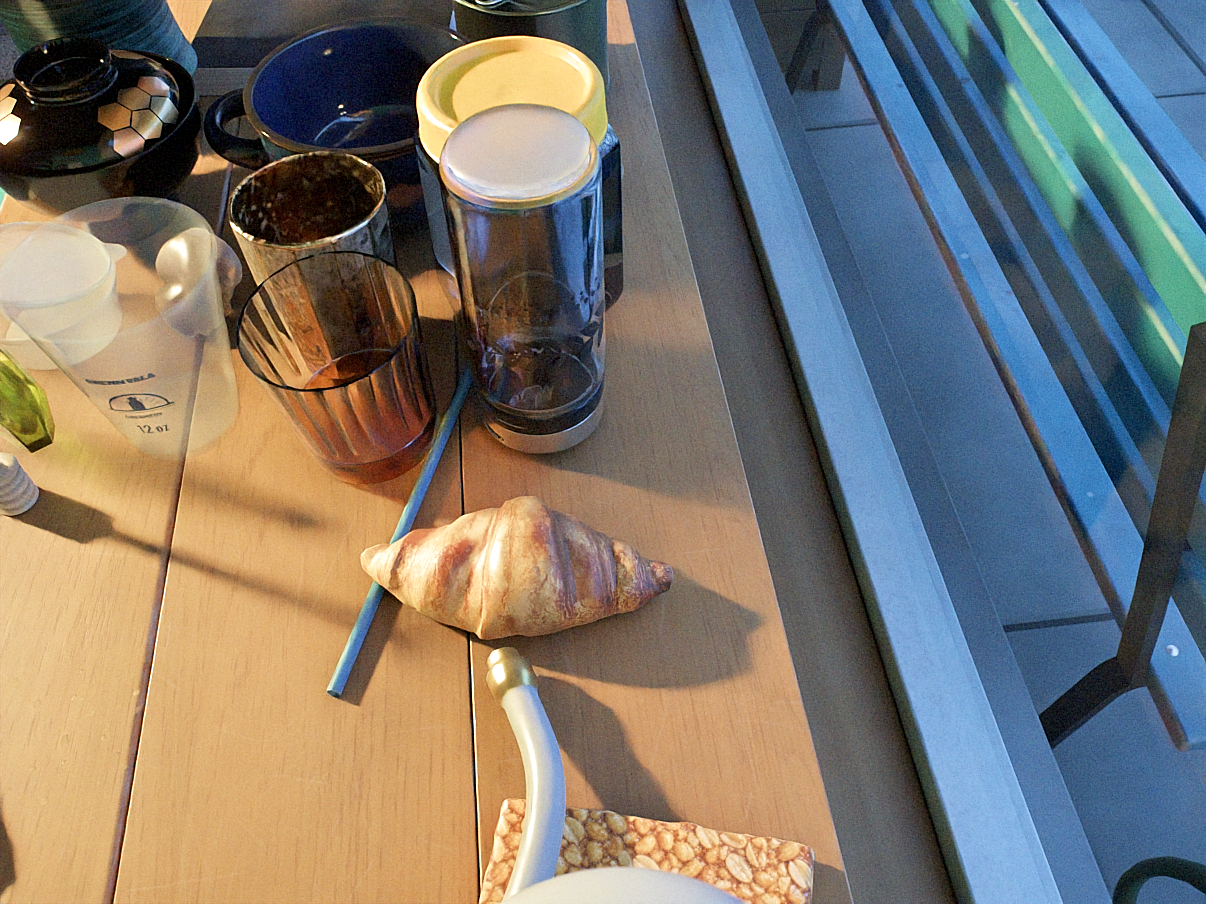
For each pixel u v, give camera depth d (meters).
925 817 0.772
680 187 1.230
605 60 0.711
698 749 0.436
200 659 0.468
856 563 0.899
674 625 0.472
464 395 0.555
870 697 0.831
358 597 0.486
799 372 1.024
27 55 0.590
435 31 0.647
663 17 1.462
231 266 0.574
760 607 0.477
